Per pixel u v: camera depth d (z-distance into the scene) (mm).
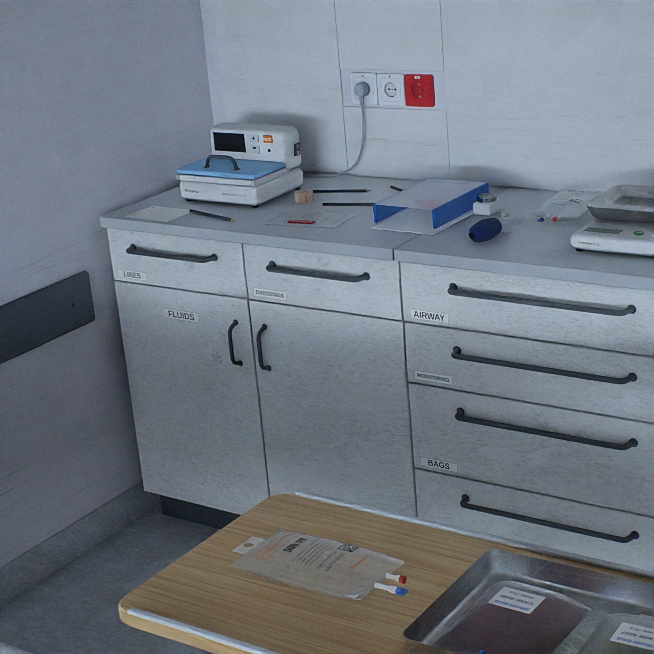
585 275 2937
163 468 3896
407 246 3202
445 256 3119
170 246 3609
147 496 4062
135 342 3797
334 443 3510
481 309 3135
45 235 3616
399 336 3288
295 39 3842
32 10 3486
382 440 3419
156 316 3720
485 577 1945
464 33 3546
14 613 3601
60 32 3572
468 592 1909
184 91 3987
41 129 3559
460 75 3591
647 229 3023
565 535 3204
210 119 4095
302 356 3477
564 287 2998
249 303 3519
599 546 3161
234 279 3522
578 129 3454
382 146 3795
